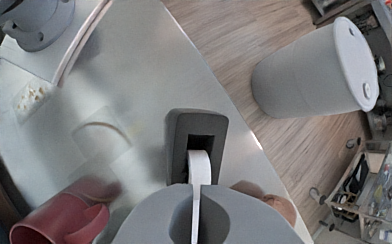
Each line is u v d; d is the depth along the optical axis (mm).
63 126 178
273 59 974
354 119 1657
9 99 148
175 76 222
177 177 176
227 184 237
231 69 1194
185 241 86
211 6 1175
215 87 237
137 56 209
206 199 88
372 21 1107
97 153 191
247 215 65
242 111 1204
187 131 165
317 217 1428
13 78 150
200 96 231
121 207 195
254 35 1267
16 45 139
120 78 202
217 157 183
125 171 200
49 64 160
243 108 1207
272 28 1328
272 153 1265
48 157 169
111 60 199
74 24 169
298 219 276
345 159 1574
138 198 203
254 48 1259
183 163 175
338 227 1205
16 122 153
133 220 55
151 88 213
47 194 164
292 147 1325
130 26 206
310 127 1396
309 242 288
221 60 1176
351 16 1474
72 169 179
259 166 252
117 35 201
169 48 221
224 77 1177
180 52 225
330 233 1286
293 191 1323
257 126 1234
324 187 1452
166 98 218
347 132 1594
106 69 197
